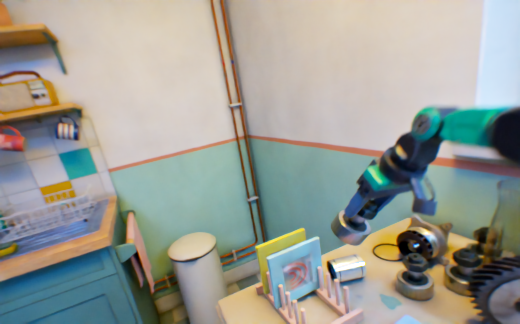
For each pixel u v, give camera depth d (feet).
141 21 4.642
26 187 4.566
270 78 4.275
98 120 4.750
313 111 3.504
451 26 1.848
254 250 6.608
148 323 4.381
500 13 1.711
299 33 3.326
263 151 5.312
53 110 3.886
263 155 5.366
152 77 4.905
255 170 5.998
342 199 3.463
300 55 3.428
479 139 0.815
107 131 4.841
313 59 3.225
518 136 0.699
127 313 3.765
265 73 4.376
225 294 5.298
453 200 2.167
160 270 5.829
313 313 1.705
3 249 3.343
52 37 4.037
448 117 0.919
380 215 2.937
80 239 3.368
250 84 5.003
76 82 4.505
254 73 4.732
